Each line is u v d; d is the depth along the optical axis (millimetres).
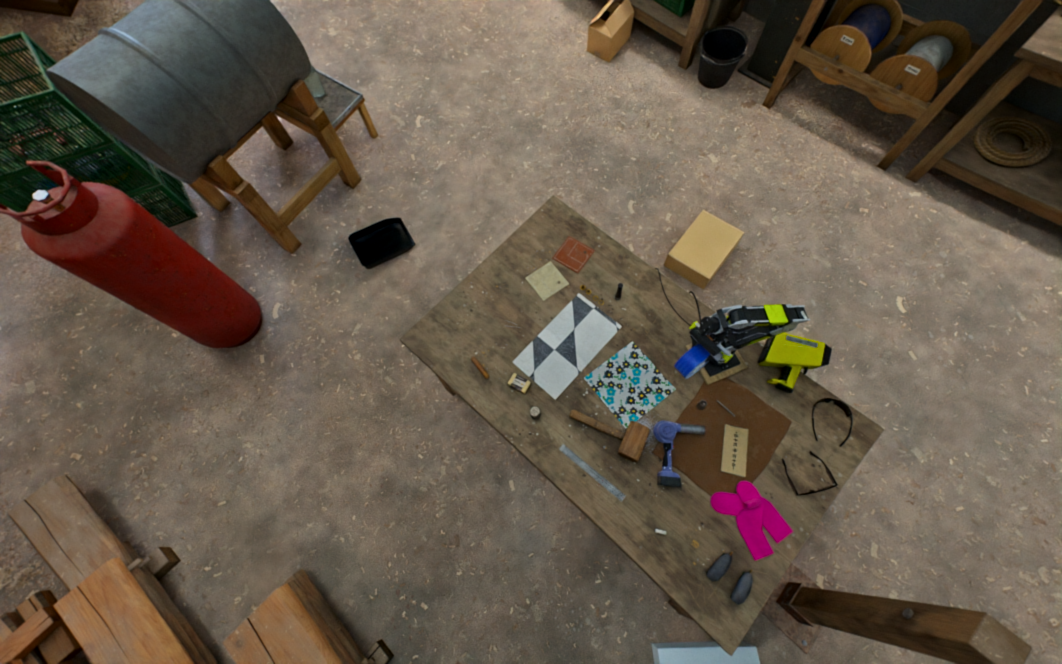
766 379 2329
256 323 3263
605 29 3979
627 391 2320
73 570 2706
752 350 2381
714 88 3993
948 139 3331
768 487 2163
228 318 3048
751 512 2121
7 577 2896
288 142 3872
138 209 2459
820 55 3458
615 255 2584
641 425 2193
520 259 2590
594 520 2128
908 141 3452
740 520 2115
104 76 2520
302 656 2334
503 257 2597
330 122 3536
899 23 3471
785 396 2299
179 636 2595
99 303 3455
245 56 2765
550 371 2365
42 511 2811
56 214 2217
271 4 2813
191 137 2704
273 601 2413
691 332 2017
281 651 2345
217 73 2711
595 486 2176
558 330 2440
